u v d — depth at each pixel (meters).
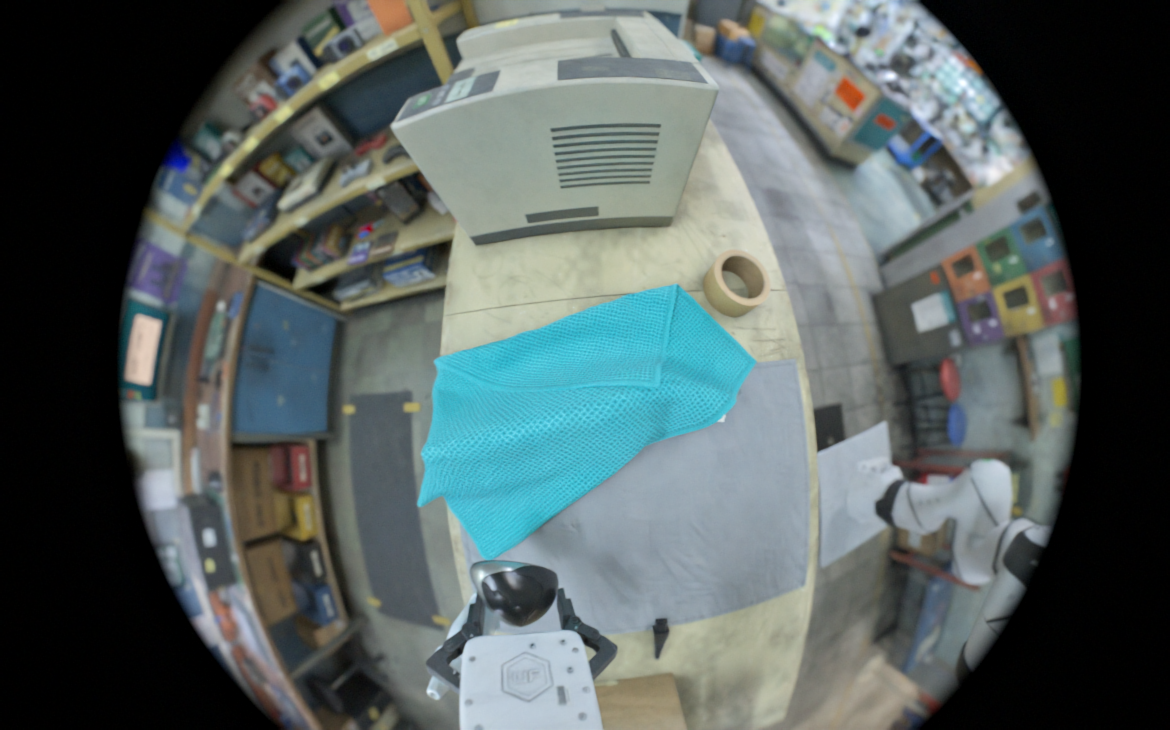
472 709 0.075
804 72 1.393
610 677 0.264
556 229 0.392
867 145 1.342
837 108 1.285
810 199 1.548
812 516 0.312
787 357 0.363
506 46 0.259
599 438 0.264
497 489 0.278
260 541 0.699
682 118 0.209
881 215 1.566
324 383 1.173
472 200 0.301
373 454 1.202
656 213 0.371
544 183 0.295
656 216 0.378
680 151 0.254
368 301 1.254
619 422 0.258
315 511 0.979
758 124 1.747
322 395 1.149
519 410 0.271
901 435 1.180
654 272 0.390
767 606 0.284
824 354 1.299
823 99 1.373
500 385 0.338
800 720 0.709
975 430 0.694
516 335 0.351
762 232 0.409
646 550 0.311
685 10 0.376
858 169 1.697
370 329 1.356
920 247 1.019
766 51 1.674
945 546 0.714
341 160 0.589
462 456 0.245
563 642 0.141
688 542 0.312
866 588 0.971
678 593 0.296
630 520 0.320
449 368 0.348
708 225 0.409
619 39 0.235
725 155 0.452
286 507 0.922
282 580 0.699
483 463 0.255
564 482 0.288
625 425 0.263
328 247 0.796
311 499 0.975
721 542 0.310
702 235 0.405
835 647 0.881
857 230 1.505
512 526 0.307
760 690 0.239
